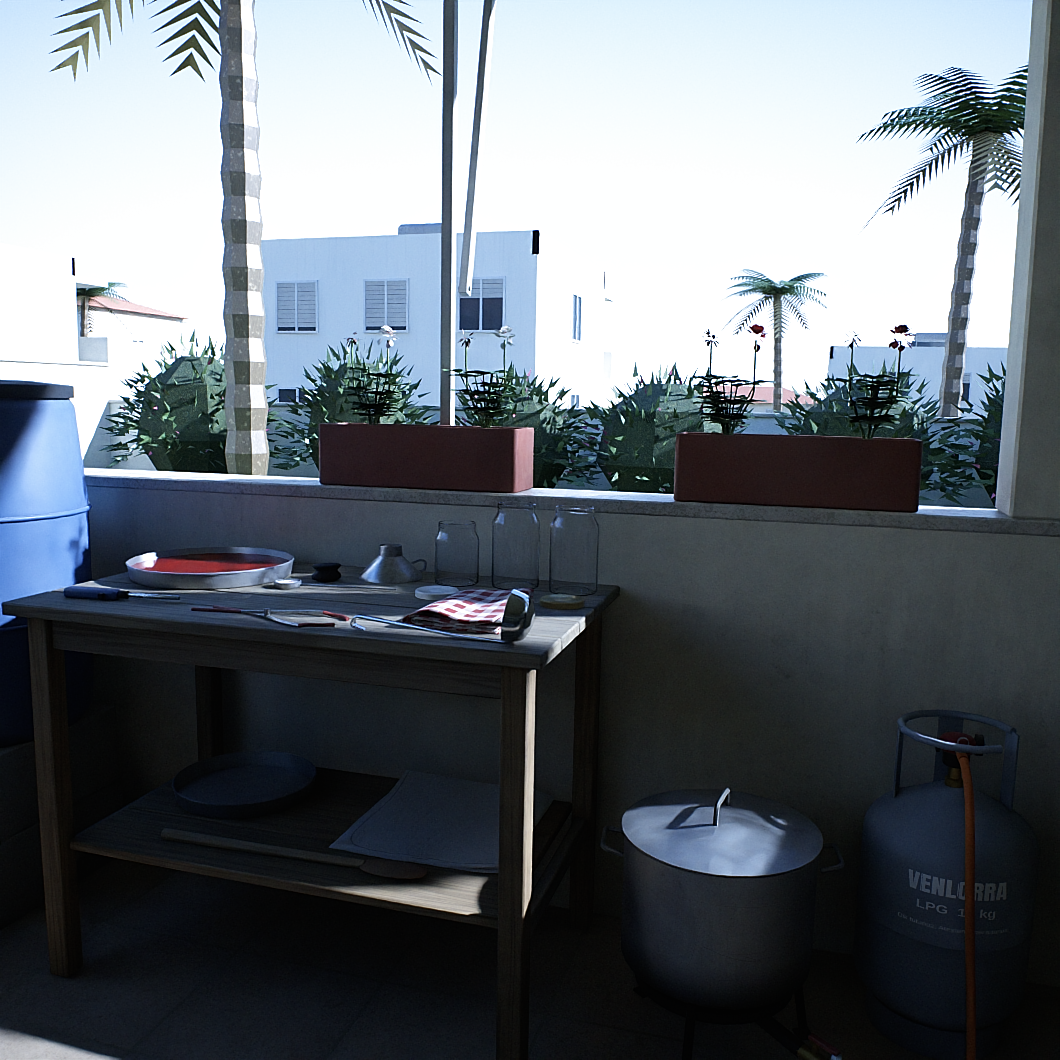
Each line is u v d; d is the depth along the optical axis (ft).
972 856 5.086
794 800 6.479
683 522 6.454
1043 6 5.590
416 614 5.298
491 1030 5.653
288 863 5.754
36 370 38.844
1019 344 5.855
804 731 6.402
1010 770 5.559
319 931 6.675
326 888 5.480
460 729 7.115
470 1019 5.751
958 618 6.038
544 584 6.590
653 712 6.680
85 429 41.708
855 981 6.194
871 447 6.103
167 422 35.599
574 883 6.727
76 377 41.006
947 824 5.349
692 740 6.627
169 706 7.833
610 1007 5.893
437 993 6.000
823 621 6.276
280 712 7.538
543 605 5.860
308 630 5.161
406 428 6.985
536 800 6.595
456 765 7.162
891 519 6.065
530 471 7.136
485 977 6.181
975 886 5.173
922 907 5.292
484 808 6.526
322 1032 5.597
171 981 6.048
